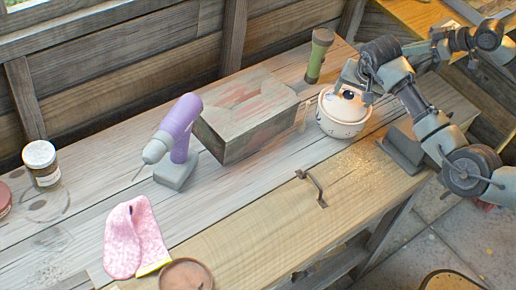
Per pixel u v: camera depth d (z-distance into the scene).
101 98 1.314
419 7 1.641
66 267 1.085
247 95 1.324
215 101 1.297
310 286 1.801
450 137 1.013
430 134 1.035
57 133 1.303
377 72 1.098
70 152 1.267
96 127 1.374
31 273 1.065
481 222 2.358
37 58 1.096
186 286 1.093
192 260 1.125
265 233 1.202
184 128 1.118
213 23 1.387
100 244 1.128
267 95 1.334
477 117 2.566
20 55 1.008
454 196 2.430
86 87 1.248
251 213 1.230
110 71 1.270
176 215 1.200
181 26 1.315
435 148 1.026
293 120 1.395
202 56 1.451
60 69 1.162
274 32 1.589
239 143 1.274
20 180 1.198
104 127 1.397
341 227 1.239
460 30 1.390
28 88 1.078
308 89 1.513
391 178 1.351
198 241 1.166
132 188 1.228
